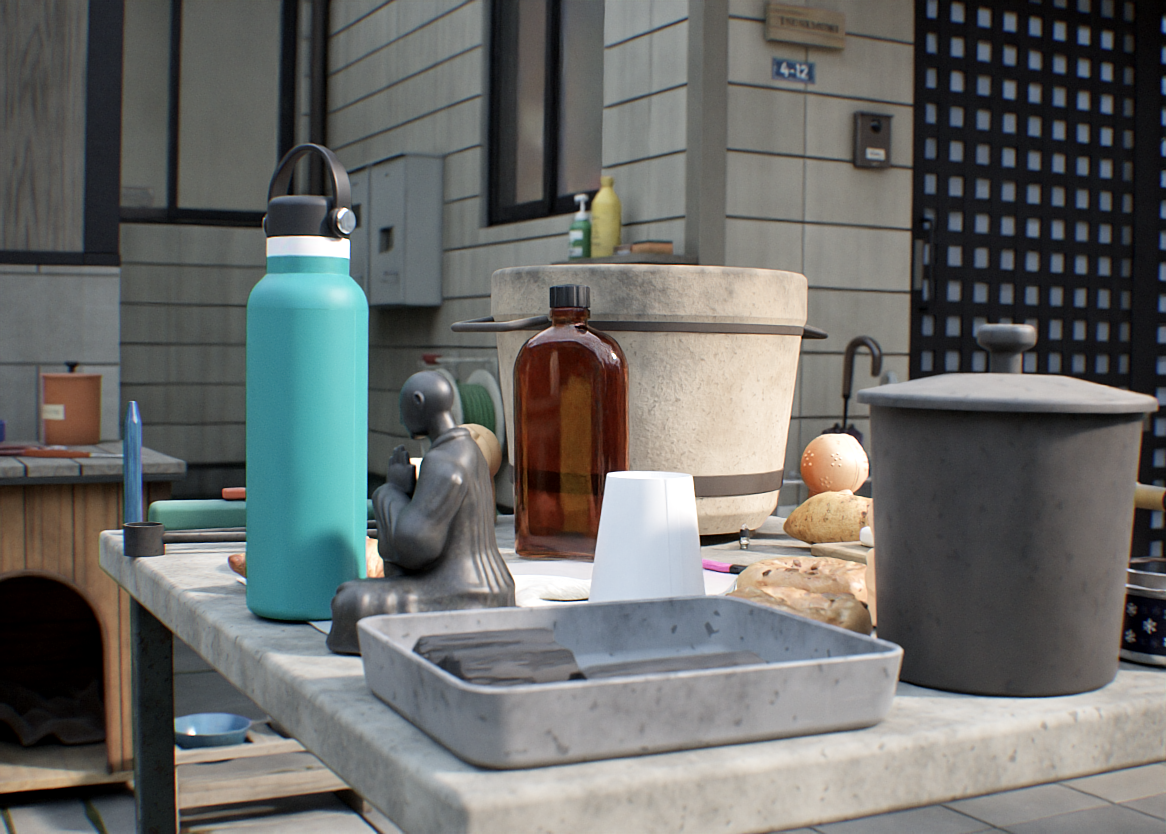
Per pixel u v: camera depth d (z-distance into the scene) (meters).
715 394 1.219
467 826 0.546
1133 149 3.988
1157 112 4.074
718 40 3.308
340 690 0.713
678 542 0.832
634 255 3.276
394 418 5.116
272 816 2.638
